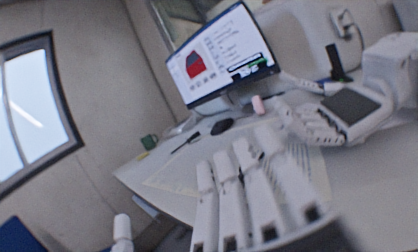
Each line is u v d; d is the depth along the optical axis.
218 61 0.548
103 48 0.793
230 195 0.077
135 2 0.864
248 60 0.478
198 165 0.116
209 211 0.076
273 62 0.430
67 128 0.596
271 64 0.437
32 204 0.272
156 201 0.228
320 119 0.140
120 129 0.844
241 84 0.542
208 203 0.082
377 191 0.055
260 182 0.071
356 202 0.065
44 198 0.348
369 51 0.085
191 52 0.596
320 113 0.157
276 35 0.528
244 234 0.051
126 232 0.080
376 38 0.238
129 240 0.075
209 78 0.611
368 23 0.232
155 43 0.966
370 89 0.099
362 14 0.231
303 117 0.147
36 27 0.323
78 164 0.576
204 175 0.105
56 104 0.547
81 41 0.645
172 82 1.053
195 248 0.057
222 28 0.466
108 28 0.823
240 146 0.101
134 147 0.897
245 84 0.532
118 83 0.879
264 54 0.434
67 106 0.574
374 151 0.087
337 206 0.076
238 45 0.470
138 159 0.651
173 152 0.499
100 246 0.491
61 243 0.314
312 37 0.436
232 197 0.074
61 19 0.478
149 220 0.817
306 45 0.471
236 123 0.497
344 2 0.257
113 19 0.857
